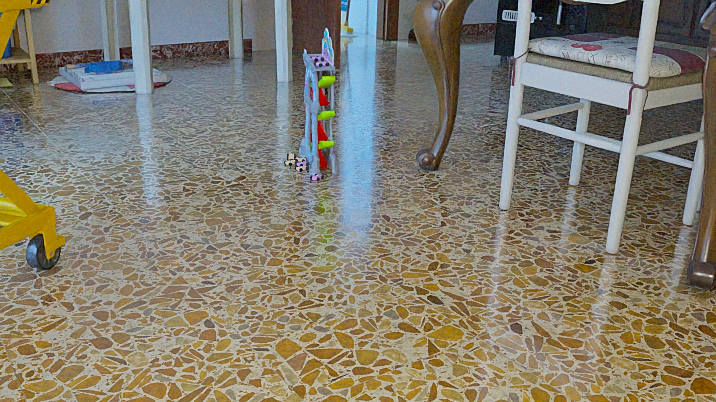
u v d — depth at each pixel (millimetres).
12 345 1362
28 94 3295
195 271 1676
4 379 1260
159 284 1610
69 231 1867
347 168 2418
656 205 2174
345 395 1250
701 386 1302
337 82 3733
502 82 3862
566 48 1857
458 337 1439
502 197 2086
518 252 1827
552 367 1348
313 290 1606
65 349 1355
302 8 4338
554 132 1897
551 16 4192
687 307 1580
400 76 3932
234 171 2355
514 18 4322
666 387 1297
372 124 2963
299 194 2173
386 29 5127
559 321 1509
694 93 1824
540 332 1465
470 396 1257
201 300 1548
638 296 1622
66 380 1264
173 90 3451
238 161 2454
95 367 1304
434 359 1363
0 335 1393
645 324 1506
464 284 1654
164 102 3218
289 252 1788
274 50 4617
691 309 1572
